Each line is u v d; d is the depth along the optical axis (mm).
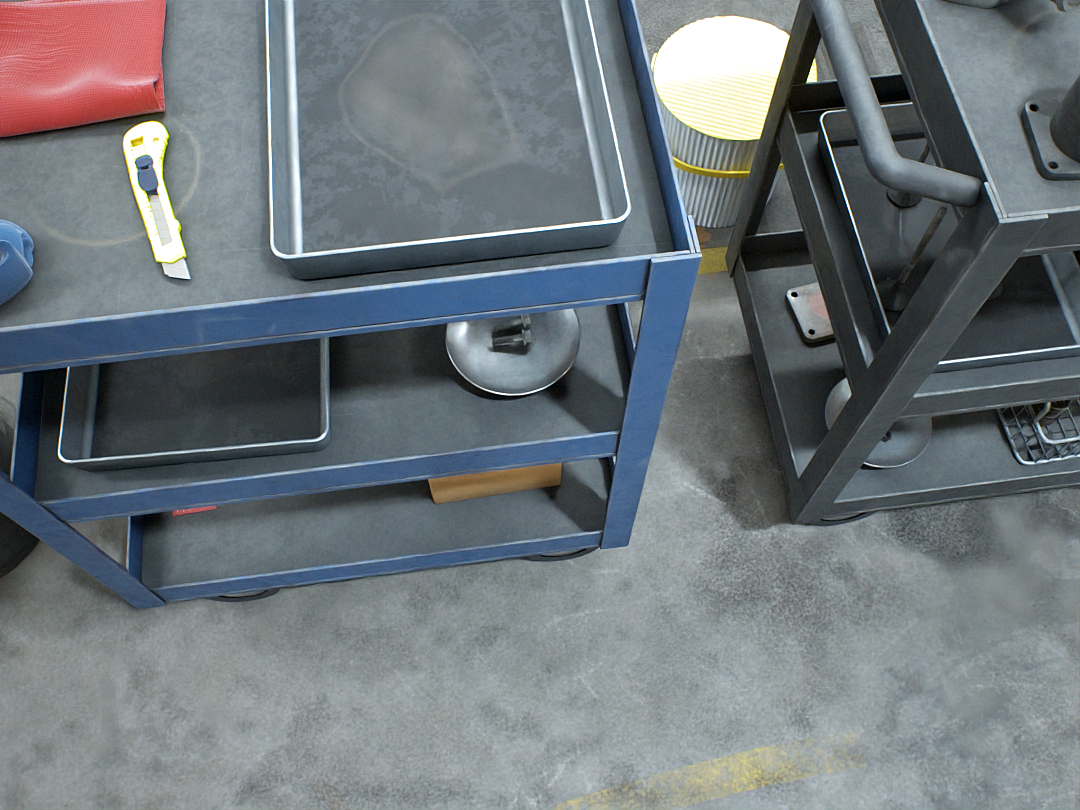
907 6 892
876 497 1362
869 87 790
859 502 1371
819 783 1408
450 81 899
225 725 1443
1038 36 925
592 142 868
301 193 846
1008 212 840
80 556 1153
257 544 1387
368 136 872
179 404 1118
